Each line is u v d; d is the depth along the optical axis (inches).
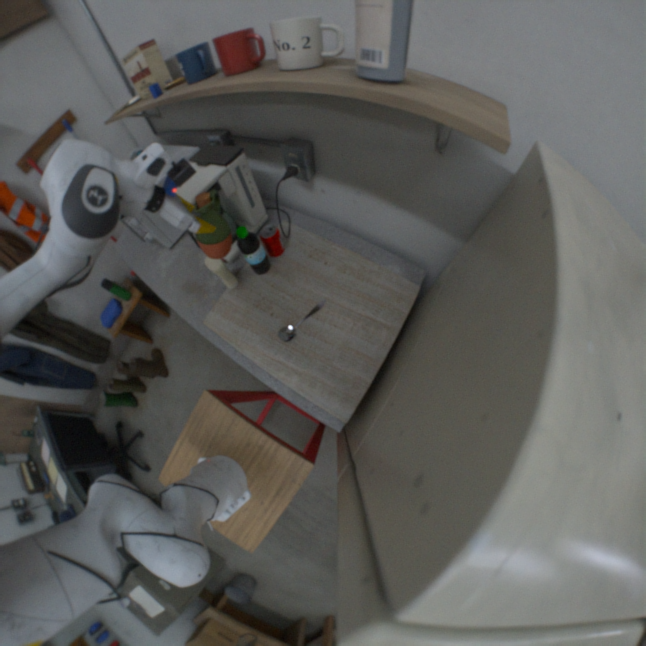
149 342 63.63
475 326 8.48
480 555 2.13
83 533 3.39
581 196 4.98
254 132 22.05
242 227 21.39
